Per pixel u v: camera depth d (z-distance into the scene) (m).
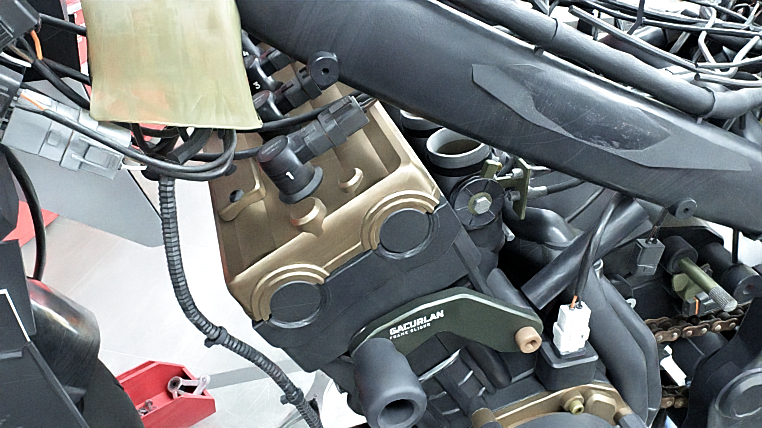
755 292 0.613
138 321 2.374
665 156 0.457
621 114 0.434
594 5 0.662
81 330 0.603
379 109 0.477
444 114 0.409
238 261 0.426
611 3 0.669
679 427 0.755
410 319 0.450
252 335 2.317
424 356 0.500
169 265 0.399
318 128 0.428
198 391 1.136
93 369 0.591
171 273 0.400
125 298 2.477
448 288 0.472
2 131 0.686
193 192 3.094
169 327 2.349
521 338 0.478
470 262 0.457
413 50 0.389
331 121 0.423
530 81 0.408
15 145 0.338
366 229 0.418
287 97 0.483
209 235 2.810
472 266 0.459
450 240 0.440
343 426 1.121
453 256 0.450
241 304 0.429
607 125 0.433
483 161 0.488
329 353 0.465
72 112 0.343
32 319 0.368
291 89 0.484
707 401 0.653
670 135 0.454
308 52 0.389
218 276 2.585
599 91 0.425
